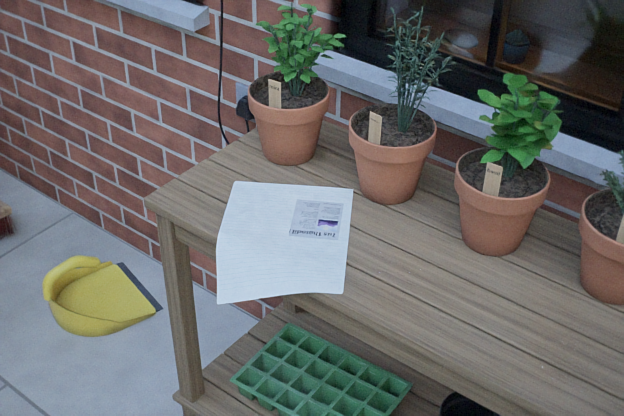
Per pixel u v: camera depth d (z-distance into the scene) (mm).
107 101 2259
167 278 1567
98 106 2300
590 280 1242
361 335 1288
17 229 2631
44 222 2662
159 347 2226
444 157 1610
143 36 2018
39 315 2318
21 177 2834
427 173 1527
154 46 2010
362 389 1763
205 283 2399
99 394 2090
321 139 1619
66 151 2541
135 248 2562
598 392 1105
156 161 2250
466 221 1321
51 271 2194
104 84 2228
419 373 1843
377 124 1362
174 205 1444
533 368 1142
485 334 1196
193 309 1629
